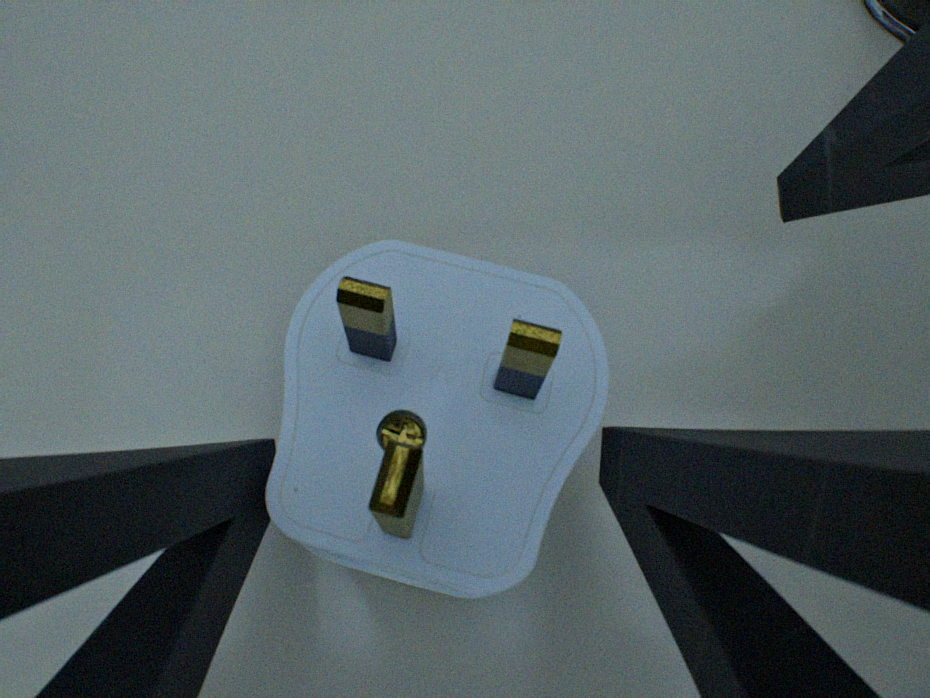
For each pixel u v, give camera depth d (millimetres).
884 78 70
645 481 80
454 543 84
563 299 99
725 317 122
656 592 77
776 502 50
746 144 143
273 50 147
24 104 140
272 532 101
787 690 52
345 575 99
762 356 119
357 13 154
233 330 116
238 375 112
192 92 141
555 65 149
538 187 132
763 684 53
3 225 123
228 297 118
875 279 129
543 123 140
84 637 90
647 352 118
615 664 95
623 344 119
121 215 125
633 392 115
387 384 92
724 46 159
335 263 100
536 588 100
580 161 136
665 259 127
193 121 136
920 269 132
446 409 91
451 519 85
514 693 93
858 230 135
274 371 113
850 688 51
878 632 97
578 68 149
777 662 56
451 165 133
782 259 129
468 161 134
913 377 120
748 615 62
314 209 127
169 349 113
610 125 141
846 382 118
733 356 119
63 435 105
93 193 127
